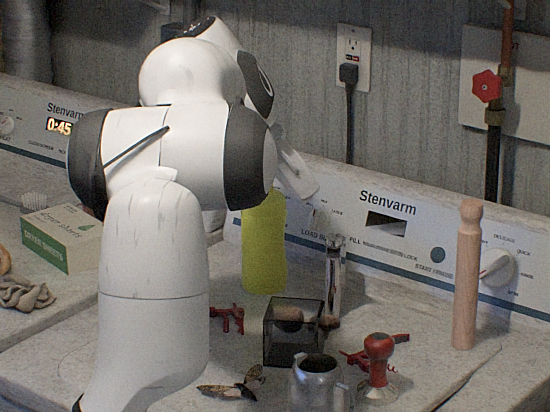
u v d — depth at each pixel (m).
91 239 2.194
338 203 2.180
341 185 2.178
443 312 2.064
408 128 2.244
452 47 2.139
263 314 2.046
